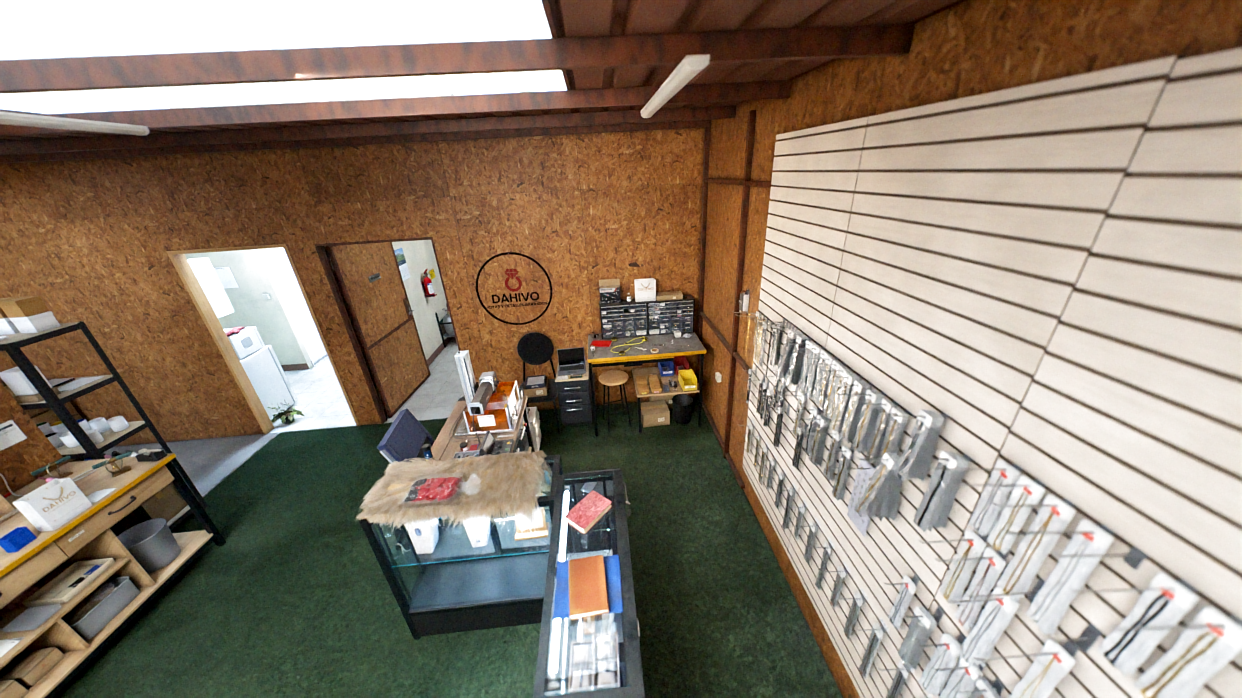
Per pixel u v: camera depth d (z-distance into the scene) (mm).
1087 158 826
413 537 2161
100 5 987
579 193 3658
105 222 3461
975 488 1154
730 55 1266
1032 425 974
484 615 2331
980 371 1098
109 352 3944
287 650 2359
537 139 3448
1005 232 1002
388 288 4702
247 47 1332
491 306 4043
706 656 2214
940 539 1279
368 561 2885
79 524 2262
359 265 4208
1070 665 915
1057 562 944
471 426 3041
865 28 1263
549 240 3815
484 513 1941
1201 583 710
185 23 1118
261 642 2408
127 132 1813
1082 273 850
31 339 2483
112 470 2612
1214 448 682
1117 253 790
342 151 3374
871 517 1484
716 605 2472
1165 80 706
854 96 1582
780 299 2286
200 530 3229
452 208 3632
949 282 1187
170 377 4103
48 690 2096
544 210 3697
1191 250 691
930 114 1208
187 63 1171
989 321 1062
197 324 3895
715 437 3994
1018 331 990
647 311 4020
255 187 3437
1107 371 820
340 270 3923
